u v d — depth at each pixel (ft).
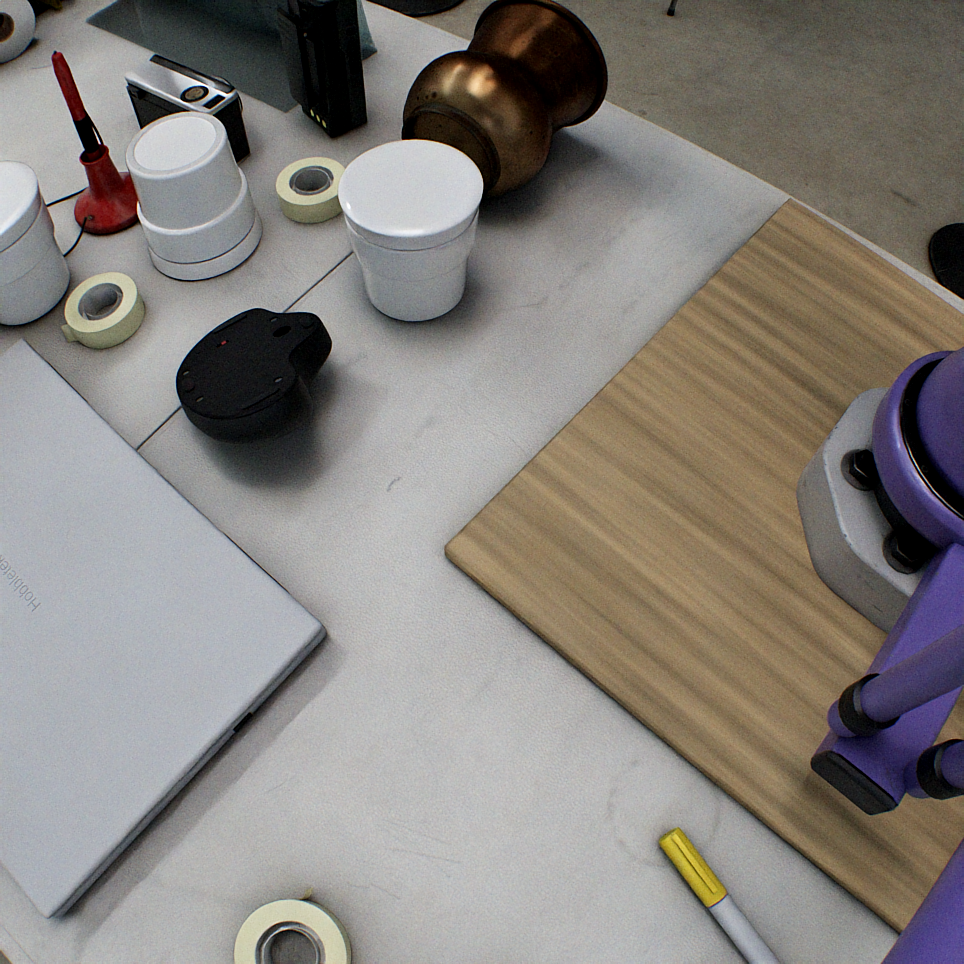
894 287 1.811
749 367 1.682
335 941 1.137
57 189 2.001
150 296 1.809
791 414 1.628
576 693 1.393
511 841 1.273
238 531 1.531
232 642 1.358
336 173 1.915
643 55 6.267
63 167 2.045
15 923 1.172
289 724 1.360
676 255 1.882
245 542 1.520
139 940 1.175
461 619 1.455
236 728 1.326
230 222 1.747
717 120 5.862
